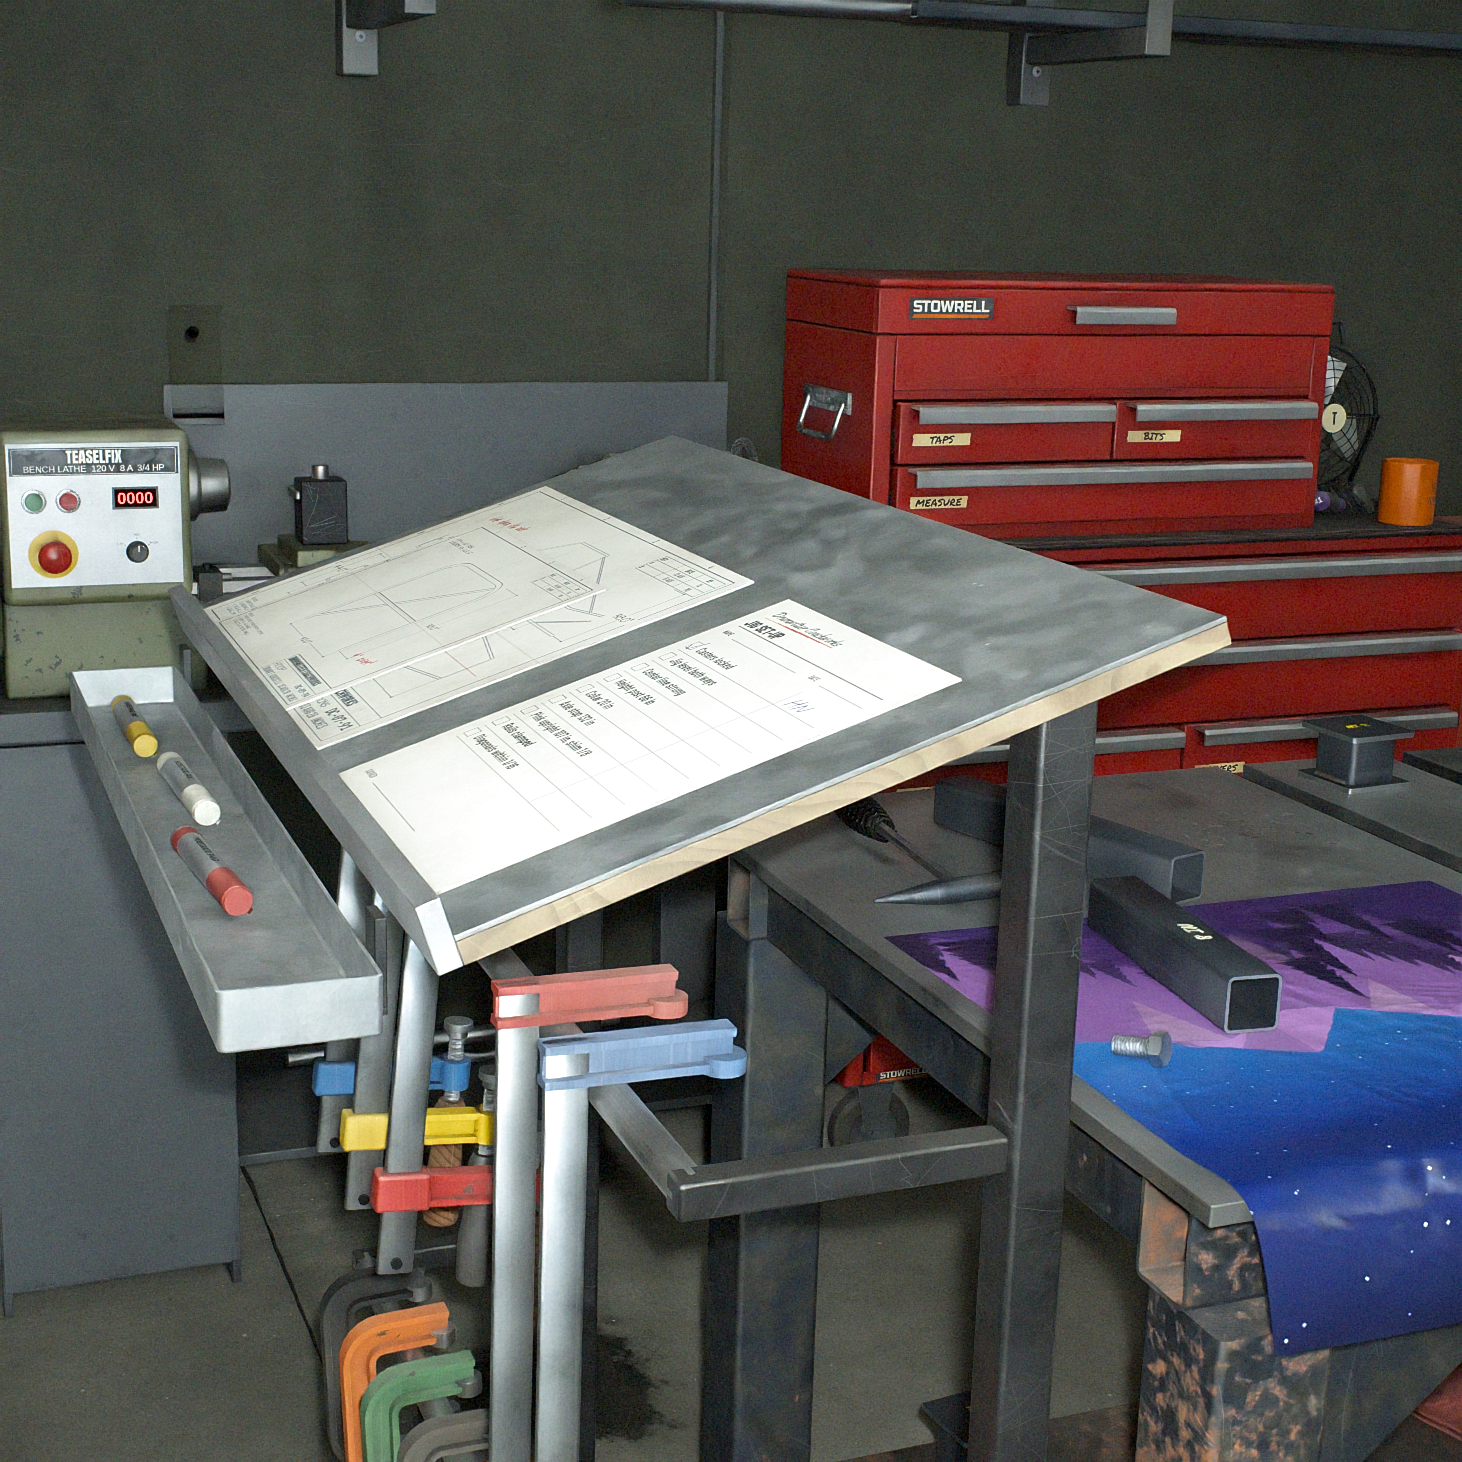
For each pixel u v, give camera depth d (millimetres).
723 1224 1892
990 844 1768
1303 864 1739
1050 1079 1092
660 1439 2587
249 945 1111
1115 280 3163
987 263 3505
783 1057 1834
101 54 2956
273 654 1457
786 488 1510
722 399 3330
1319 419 3294
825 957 1682
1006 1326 1118
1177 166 3590
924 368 3037
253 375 3126
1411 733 1966
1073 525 3181
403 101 3115
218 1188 2869
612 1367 2741
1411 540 3358
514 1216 1251
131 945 2752
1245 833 1820
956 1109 3542
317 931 1133
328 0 3046
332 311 3146
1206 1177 1177
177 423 2904
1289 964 1507
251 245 3084
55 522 2699
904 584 1242
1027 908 1067
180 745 1494
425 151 3142
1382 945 1551
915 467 3048
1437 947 1550
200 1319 2827
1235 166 3630
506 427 3217
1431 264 3816
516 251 3224
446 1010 3461
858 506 1419
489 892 988
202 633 1492
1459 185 3799
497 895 982
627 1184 3243
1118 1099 1273
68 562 2686
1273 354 3238
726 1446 1920
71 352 3029
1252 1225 1215
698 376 3371
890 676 1105
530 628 1356
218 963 1085
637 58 3223
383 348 3185
